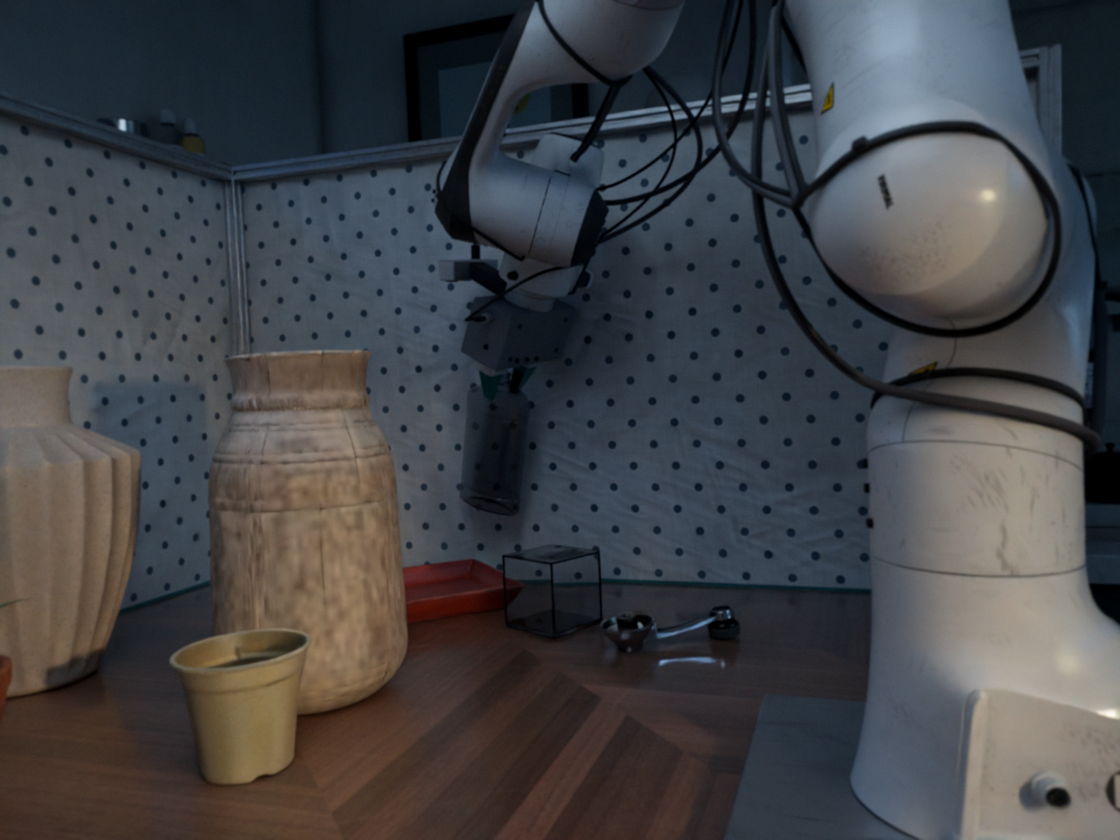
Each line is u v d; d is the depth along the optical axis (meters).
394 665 0.753
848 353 1.048
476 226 0.913
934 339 0.530
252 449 0.704
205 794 0.593
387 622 0.742
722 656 0.833
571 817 0.539
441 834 0.525
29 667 0.803
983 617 0.463
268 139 1.891
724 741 0.640
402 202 1.231
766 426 1.082
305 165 1.258
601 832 0.520
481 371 1.067
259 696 0.601
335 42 2.054
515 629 0.951
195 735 0.612
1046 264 0.460
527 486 1.189
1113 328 1.493
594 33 0.746
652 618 0.862
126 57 1.540
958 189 0.395
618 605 1.034
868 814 0.500
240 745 0.601
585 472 1.161
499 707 0.724
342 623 0.708
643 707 0.712
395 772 0.612
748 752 0.587
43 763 0.660
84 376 1.065
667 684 0.762
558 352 1.132
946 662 0.469
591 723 0.683
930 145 0.400
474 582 1.148
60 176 1.044
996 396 0.474
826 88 0.496
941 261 0.407
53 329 1.028
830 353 0.505
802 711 0.652
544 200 0.905
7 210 0.979
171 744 0.681
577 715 0.700
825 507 1.064
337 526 0.708
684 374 1.112
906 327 0.498
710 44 1.767
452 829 0.531
